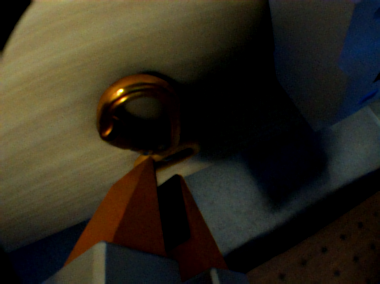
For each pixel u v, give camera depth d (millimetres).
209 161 222
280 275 196
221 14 80
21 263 199
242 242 230
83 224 224
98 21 61
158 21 71
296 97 121
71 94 79
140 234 56
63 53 64
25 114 74
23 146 87
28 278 193
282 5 72
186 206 89
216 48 95
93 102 88
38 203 134
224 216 239
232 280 72
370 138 293
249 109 162
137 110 106
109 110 82
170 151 136
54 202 144
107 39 68
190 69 99
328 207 251
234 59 107
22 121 76
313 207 250
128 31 69
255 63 117
